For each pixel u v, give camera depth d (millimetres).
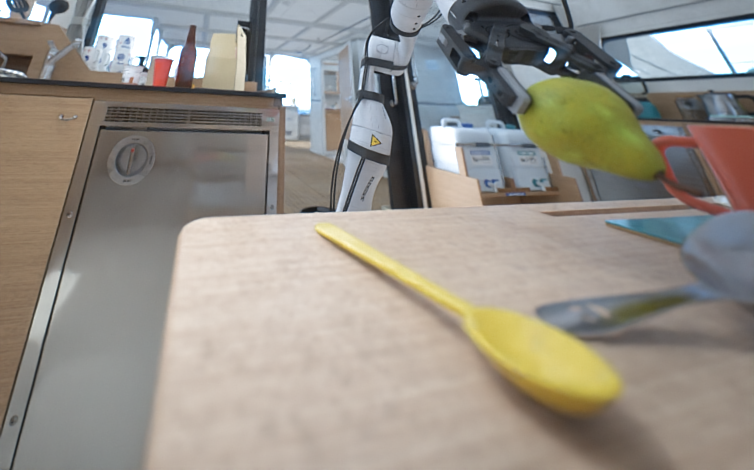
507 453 81
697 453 83
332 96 6304
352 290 150
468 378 103
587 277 174
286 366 104
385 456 79
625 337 127
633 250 215
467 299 148
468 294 152
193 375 99
